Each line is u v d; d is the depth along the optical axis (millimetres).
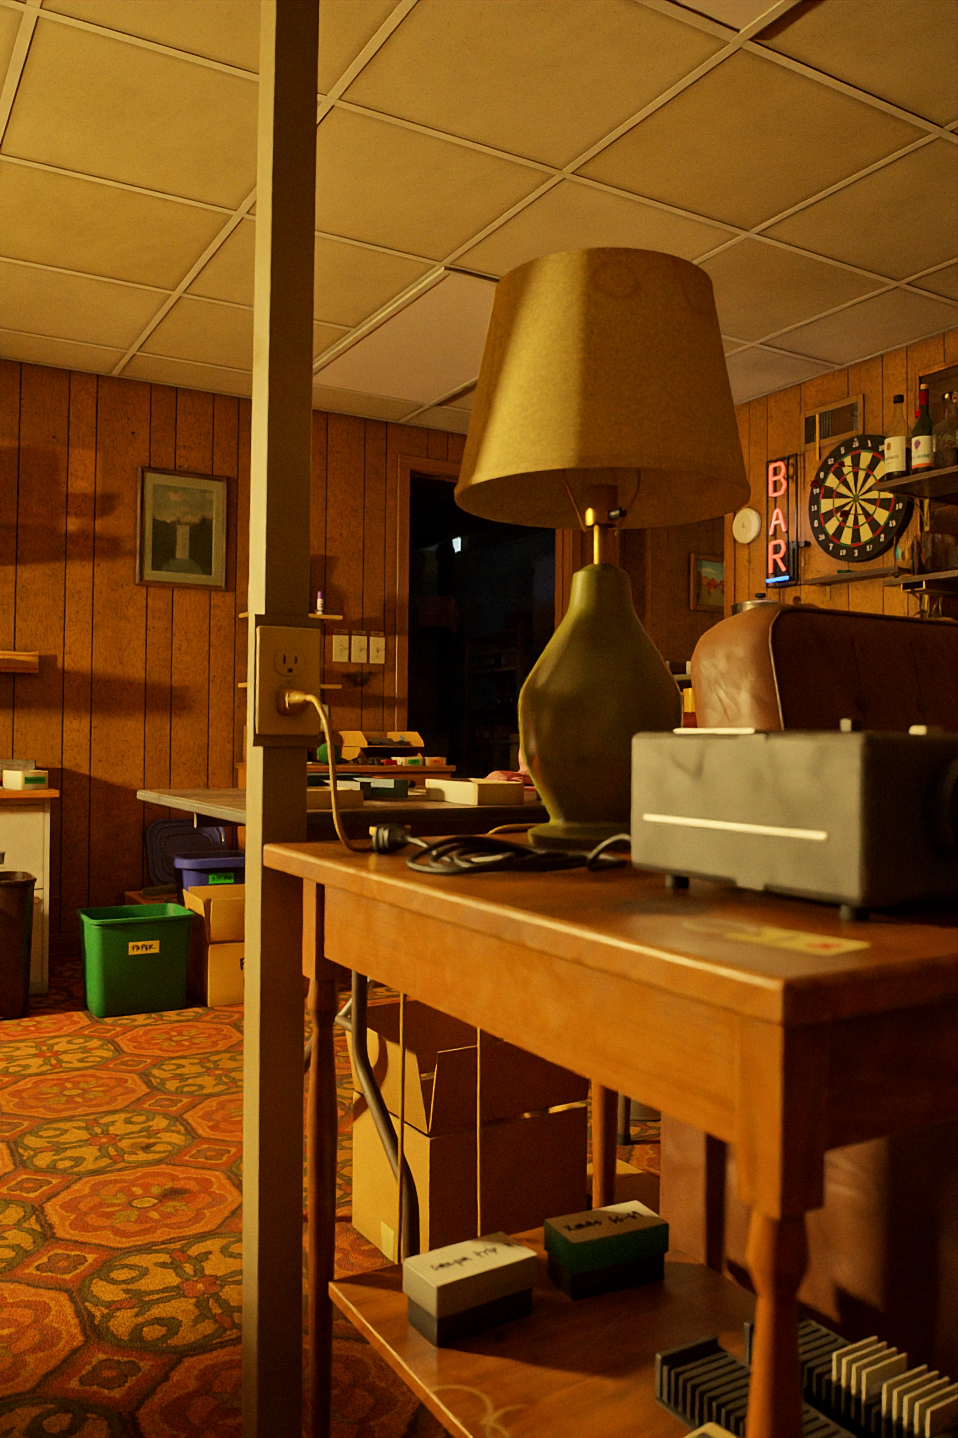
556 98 2333
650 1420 878
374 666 4739
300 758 1183
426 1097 1931
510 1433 860
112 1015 3207
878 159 2557
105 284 3331
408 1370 949
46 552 4069
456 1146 1665
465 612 8574
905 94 2291
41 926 3485
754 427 4408
